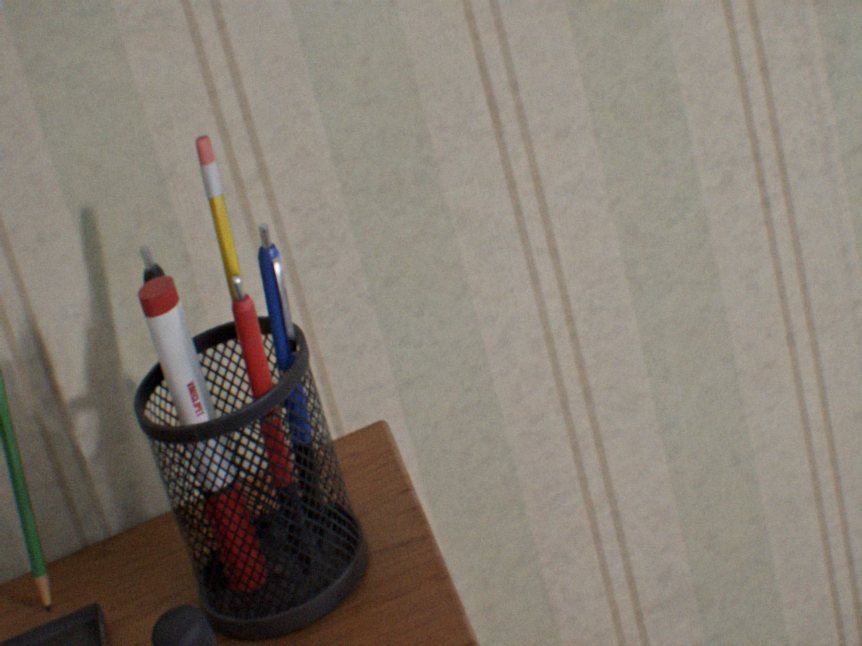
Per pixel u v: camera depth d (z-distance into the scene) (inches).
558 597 41.70
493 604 41.35
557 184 38.43
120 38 35.22
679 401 40.80
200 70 35.82
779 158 39.47
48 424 37.42
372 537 34.89
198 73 35.83
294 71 36.29
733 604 42.95
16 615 36.26
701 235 39.61
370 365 38.73
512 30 37.10
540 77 37.57
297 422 33.44
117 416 37.74
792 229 40.10
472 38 36.96
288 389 32.01
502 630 41.63
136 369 37.51
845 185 40.07
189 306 37.35
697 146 38.91
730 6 38.06
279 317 32.74
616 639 42.46
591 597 41.91
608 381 40.21
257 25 35.81
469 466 40.06
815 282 40.67
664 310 39.98
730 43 38.33
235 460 35.25
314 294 37.92
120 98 35.61
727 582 42.70
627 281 39.54
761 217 39.82
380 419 39.19
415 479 39.85
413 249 38.13
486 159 37.87
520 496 40.61
